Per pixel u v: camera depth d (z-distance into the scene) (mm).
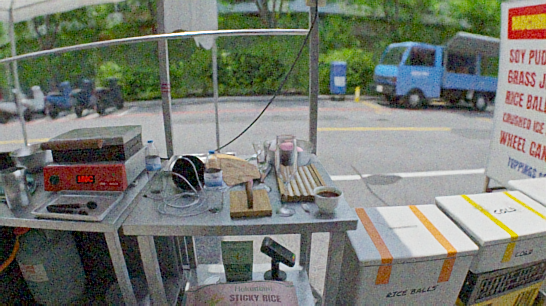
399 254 898
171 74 10114
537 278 995
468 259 890
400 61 7364
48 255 1071
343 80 9146
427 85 7723
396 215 1149
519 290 987
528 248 901
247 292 1185
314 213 827
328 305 913
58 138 982
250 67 10019
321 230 792
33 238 1082
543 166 1418
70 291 1164
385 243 966
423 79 7670
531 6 1362
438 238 960
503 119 1775
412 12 10079
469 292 963
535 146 1483
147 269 853
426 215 1128
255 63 10018
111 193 935
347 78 10016
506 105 1733
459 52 8828
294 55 10105
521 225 933
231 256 1336
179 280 1488
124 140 986
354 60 10093
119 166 954
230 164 1160
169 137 1551
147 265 848
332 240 834
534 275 981
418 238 978
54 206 825
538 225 912
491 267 924
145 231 782
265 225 783
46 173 949
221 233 787
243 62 9617
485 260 911
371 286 926
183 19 1702
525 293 1011
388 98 9239
